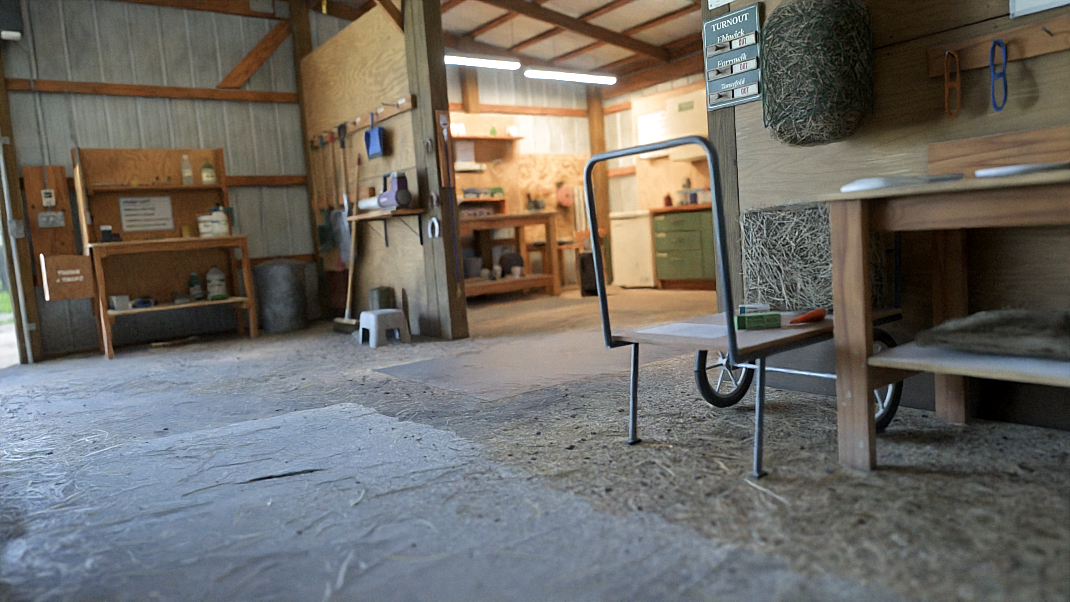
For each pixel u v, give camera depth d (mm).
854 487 1795
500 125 7928
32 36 5533
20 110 5498
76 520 1980
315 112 6425
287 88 6709
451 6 6939
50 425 3219
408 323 5417
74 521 1974
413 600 1398
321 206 6417
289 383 3792
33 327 5435
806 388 2743
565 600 1355
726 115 2892
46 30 5583
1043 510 1586
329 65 6051
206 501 2053
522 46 7980
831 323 2125
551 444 2354
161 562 1657
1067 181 1495
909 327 2402
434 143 4791
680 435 2344
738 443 2195
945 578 1331
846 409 1915
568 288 8185
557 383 3273
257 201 6573
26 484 2338
